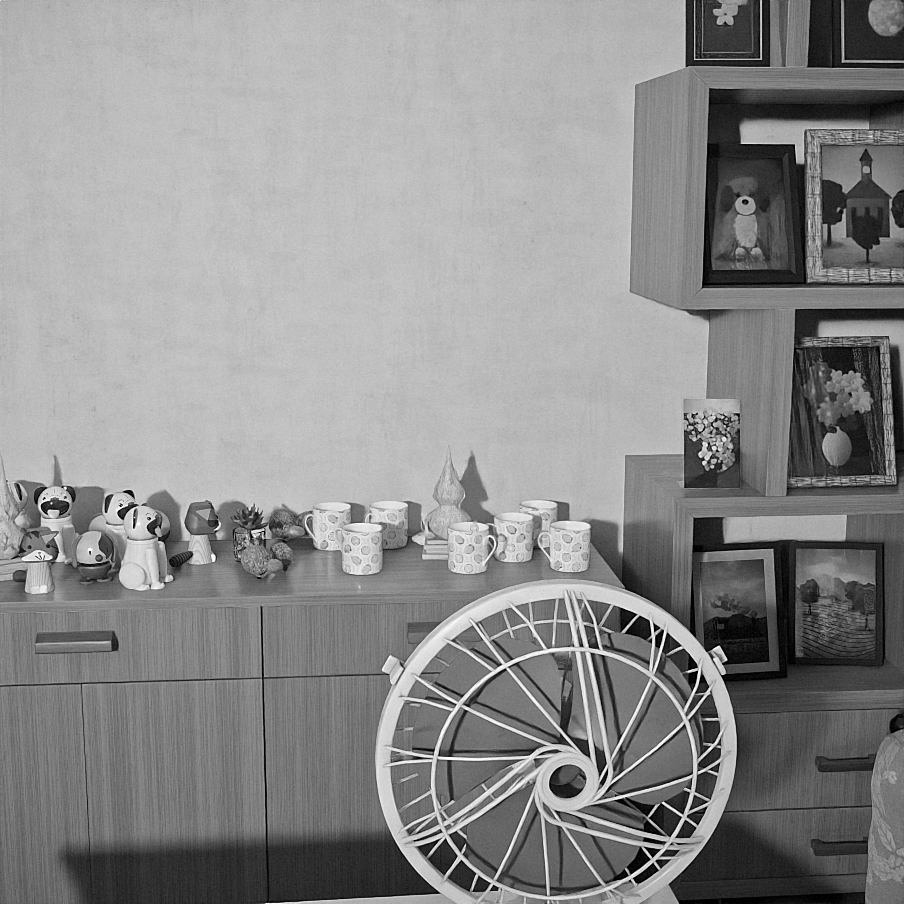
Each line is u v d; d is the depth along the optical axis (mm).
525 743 1537
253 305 2838
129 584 2523
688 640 1525
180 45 2730
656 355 2938
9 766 2513
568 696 1581
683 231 2452
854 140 2593
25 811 2532
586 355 2924
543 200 2854
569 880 1575
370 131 2795
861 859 2717
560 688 1509
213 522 2689
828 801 2687
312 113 2778
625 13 2800
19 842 2542
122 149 2756
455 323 2885
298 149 2789
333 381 2883
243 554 2571
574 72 2812
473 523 2694
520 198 2849
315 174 2801
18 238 2769
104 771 2532
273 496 2916
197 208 2791
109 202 2773
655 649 1534
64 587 2541
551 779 1524
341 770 2576
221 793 2562
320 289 2845
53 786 2528
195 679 2524
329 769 2573
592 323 2912
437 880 1550
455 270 2864
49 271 2787
